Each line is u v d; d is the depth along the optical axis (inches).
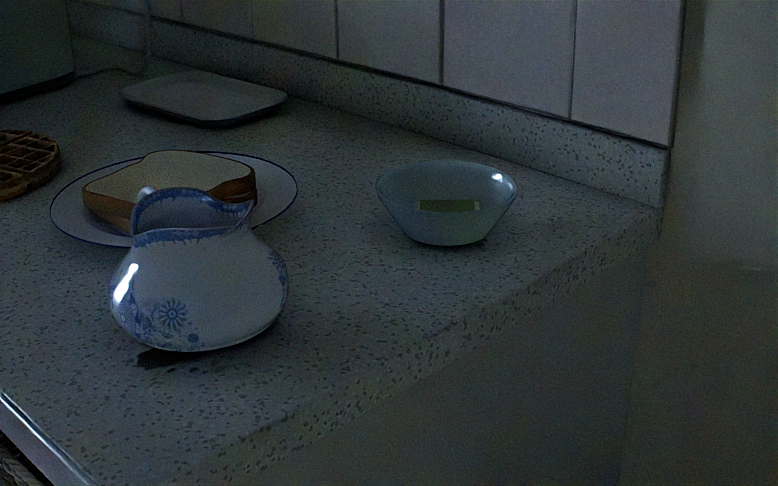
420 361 23.21
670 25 27.98
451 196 30.00
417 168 29.97
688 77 28.59
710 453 32.34
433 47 35.22
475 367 25.89
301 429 20.77
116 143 36.47
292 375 21.68
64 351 22.55
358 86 38.55
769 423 30.20
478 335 24.72
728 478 32.07
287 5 40.43
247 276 22.03
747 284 29.32
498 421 27.68
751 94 27.22
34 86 42.41
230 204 23.70
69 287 25.58
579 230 28.78
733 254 29.38
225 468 19.40
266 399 20.80
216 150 35.52
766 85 26.77
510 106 33.69
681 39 28.12
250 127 37.95
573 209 30.24
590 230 28.78
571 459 32.12
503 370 27.00
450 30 34.39
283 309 24.48
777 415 29.88
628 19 28.97
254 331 22.18
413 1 35.19
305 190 31.81
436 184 30.06
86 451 18.99
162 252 21.50
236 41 43.52
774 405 29.86
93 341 22.99
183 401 20.70
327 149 35.47
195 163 30.29
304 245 27.94
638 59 29.19
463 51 34.28
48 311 24.35
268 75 42.57
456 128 35.44
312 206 30.57
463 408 26.08
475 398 26.37
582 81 30.99
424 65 35.84
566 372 29.84
